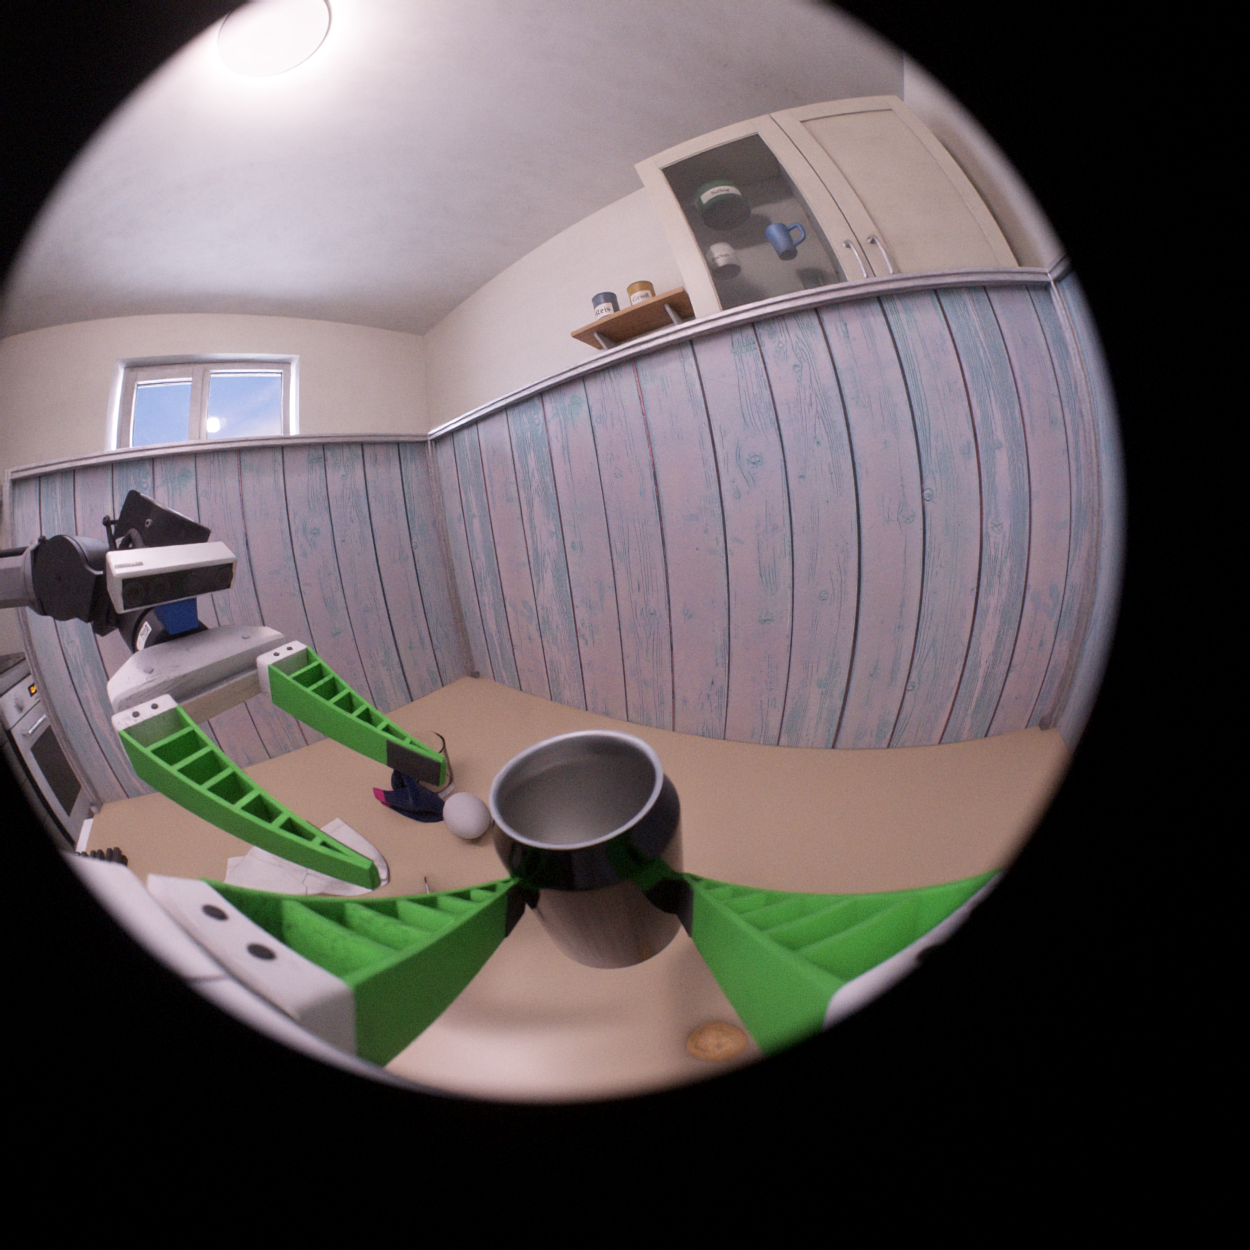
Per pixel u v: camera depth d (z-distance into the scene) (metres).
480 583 0.802
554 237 1.340
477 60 0.384
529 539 0.680
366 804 0.386
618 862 0.061
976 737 0.147
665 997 0.079
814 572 0.357
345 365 1.714
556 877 0.061
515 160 0.839
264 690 0.154
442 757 0.136
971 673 0.181
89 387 0.575
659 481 0.494
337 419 1.681
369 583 0.710
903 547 0.271
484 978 0.121
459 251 1.348
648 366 0.477
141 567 0.099
